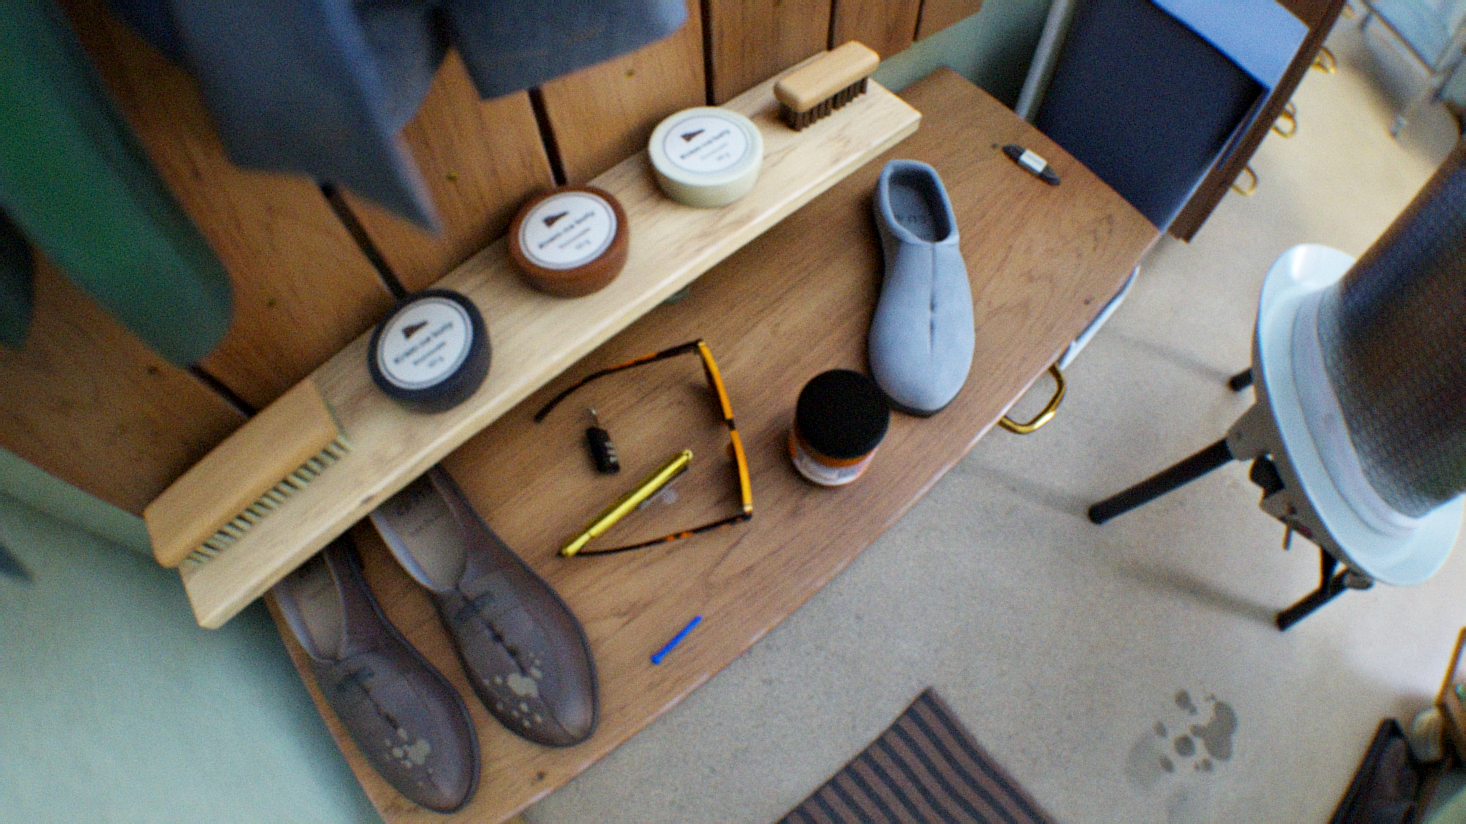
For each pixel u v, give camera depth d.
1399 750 0.553
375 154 0.133
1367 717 0.641
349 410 0.397
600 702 0.452
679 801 0.788
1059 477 0.935
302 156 0.158
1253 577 0.811
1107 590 0.848
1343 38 1.510
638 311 0.422
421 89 0.262
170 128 0.239
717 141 0.433
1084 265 0.580
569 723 0.416
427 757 0.406
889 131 0.464
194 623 0.456
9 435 0.260
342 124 0.128
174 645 0.409
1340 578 0.619
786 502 0.507
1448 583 0.692
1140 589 0.840
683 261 0.424
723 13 0.416
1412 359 0.366
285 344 0.382
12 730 0.202
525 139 0.397
